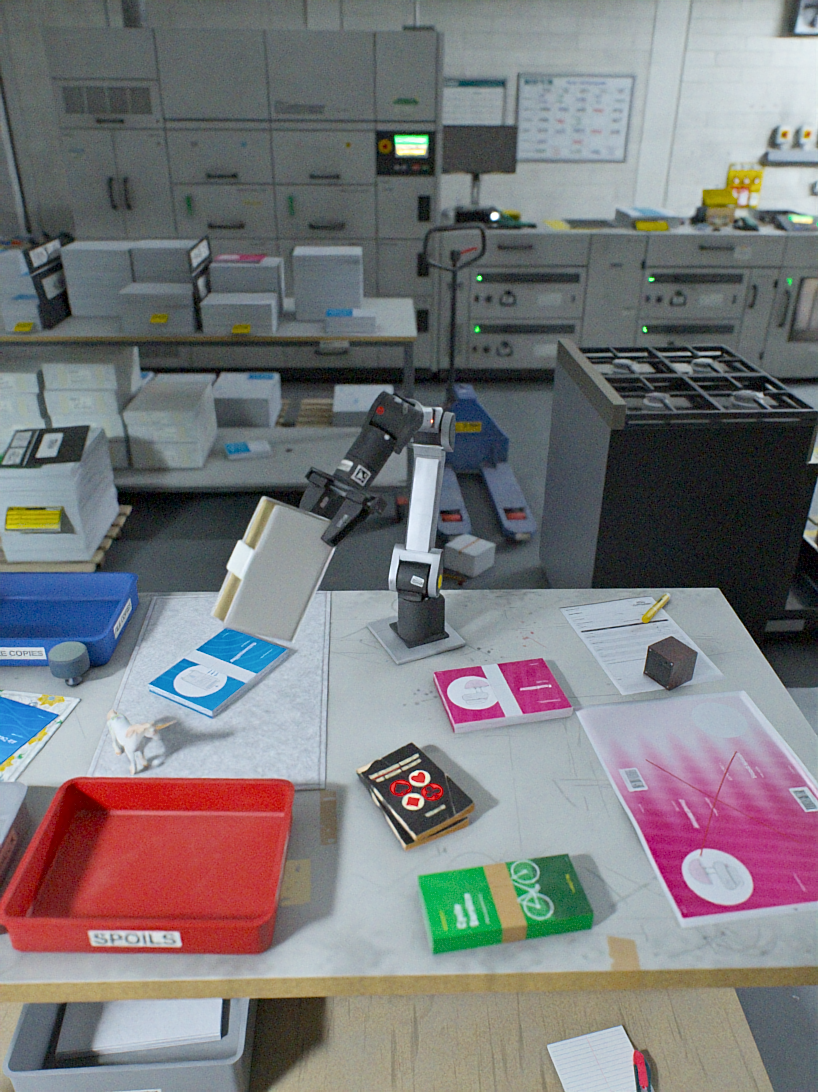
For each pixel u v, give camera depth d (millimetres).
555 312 5684
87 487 3385
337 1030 1618
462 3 6578
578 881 1122
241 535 3878
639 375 2907
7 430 3967
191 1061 1406
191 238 5395
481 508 4147
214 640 1622
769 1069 1776
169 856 1186
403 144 5162
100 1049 1563
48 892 1132
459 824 1232
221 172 5211
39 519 3232
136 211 5302
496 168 5634
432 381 5946
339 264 3713
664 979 1054
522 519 3916
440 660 1605
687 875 1169
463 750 1387
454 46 6710
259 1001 1668
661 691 1528
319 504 1283
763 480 2696
